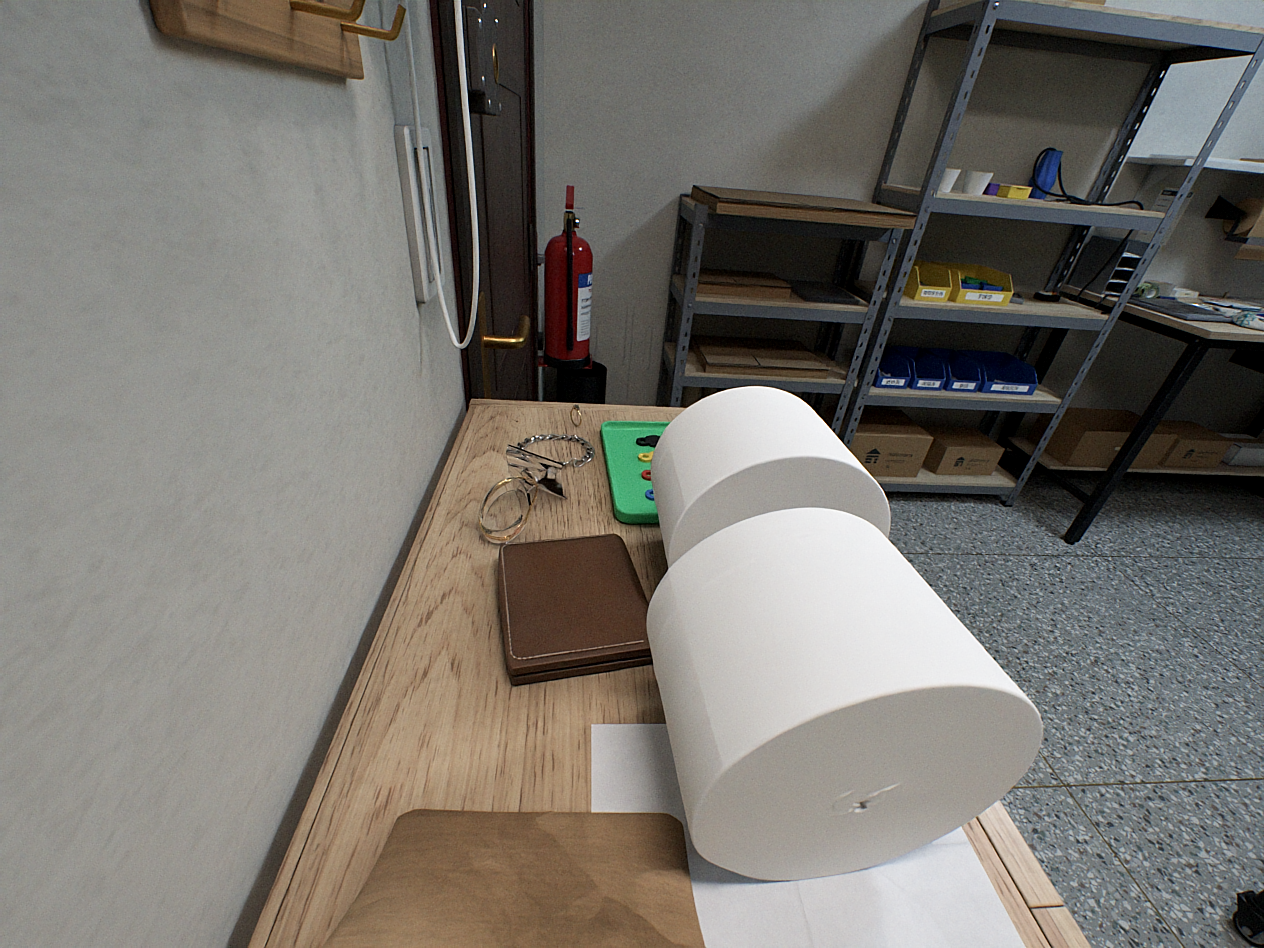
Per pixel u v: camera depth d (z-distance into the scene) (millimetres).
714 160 1944
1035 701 1565
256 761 227
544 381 2286
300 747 264
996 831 264
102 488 149
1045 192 1941
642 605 345
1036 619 1856
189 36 165
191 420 183
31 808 132
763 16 1736
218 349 196
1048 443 2461
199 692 191
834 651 181
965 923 228
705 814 191
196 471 186
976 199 1750
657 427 586
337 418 296
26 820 130
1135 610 1937
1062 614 1888
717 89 1831
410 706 292
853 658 177
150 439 165
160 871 174
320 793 251
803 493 303
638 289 2168
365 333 332
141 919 167
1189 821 1304
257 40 197
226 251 199
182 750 183
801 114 1888
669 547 317
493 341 724
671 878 220
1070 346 2447
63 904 141
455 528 422
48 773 136
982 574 2039
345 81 294
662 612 247
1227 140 2035
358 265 318
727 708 187
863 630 186
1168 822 1297
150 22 161
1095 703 1576
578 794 260
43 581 133
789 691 176
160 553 171
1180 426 2509
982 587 1975
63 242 136
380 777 259
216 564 198
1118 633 1831
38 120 129
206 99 186
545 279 1631
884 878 240
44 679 134
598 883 209
